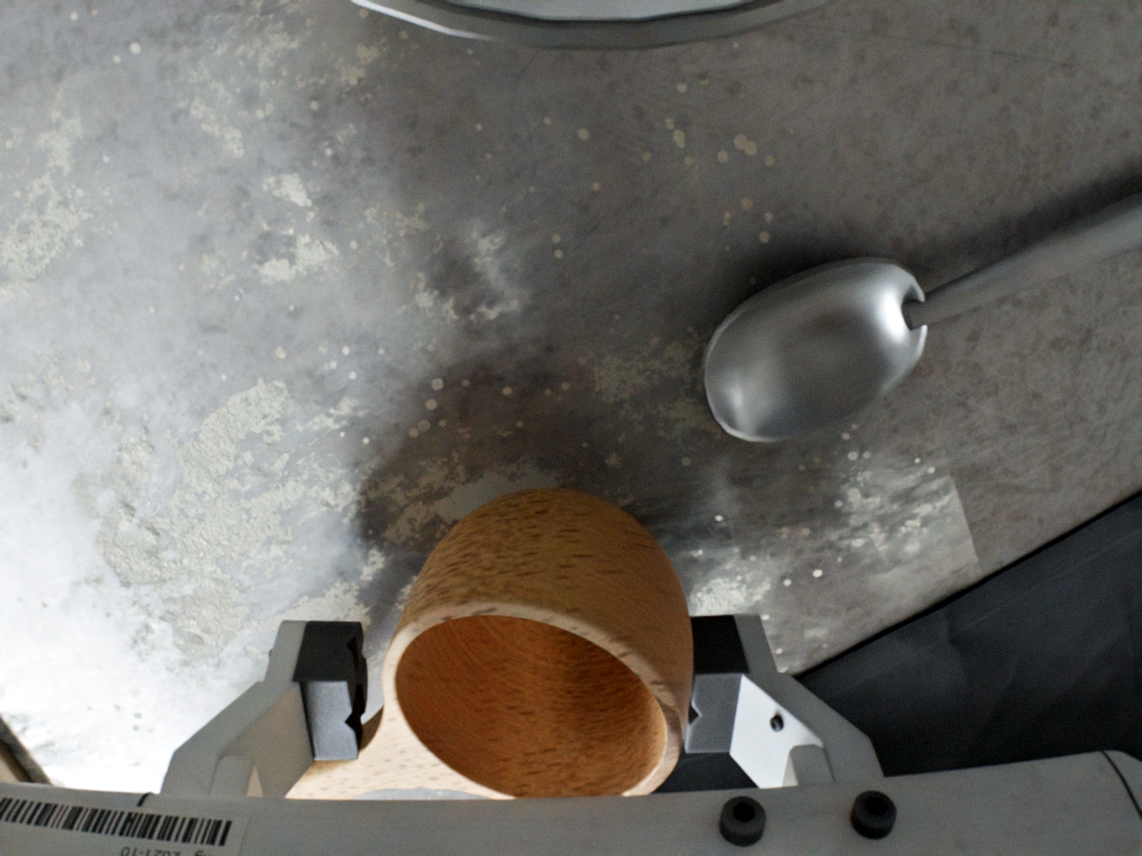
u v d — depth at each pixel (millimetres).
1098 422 175
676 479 176
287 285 158
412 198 153
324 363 164
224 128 146
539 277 159
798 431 165
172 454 170
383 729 159
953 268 161
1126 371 171
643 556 149
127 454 169
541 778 166
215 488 173
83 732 197
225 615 184
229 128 146
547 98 147
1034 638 195
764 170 153
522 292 160
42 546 177
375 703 195
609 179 153
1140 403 174
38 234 151
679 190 154
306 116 146
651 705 162
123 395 165
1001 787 123
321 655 159
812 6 94
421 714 161
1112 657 199
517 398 168
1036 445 176
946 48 145
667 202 155
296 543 178
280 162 149
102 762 201
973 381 170
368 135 148
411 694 159
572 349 165
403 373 165
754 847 116
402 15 93
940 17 143
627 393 168
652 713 161
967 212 157
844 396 165
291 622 166
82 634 186
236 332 161
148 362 162
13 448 168
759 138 151
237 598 183
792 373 166
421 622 141
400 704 155
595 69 145
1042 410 173
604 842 117
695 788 208
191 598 183
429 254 157
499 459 173
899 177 154
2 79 141
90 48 140
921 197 156
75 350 161
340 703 156
